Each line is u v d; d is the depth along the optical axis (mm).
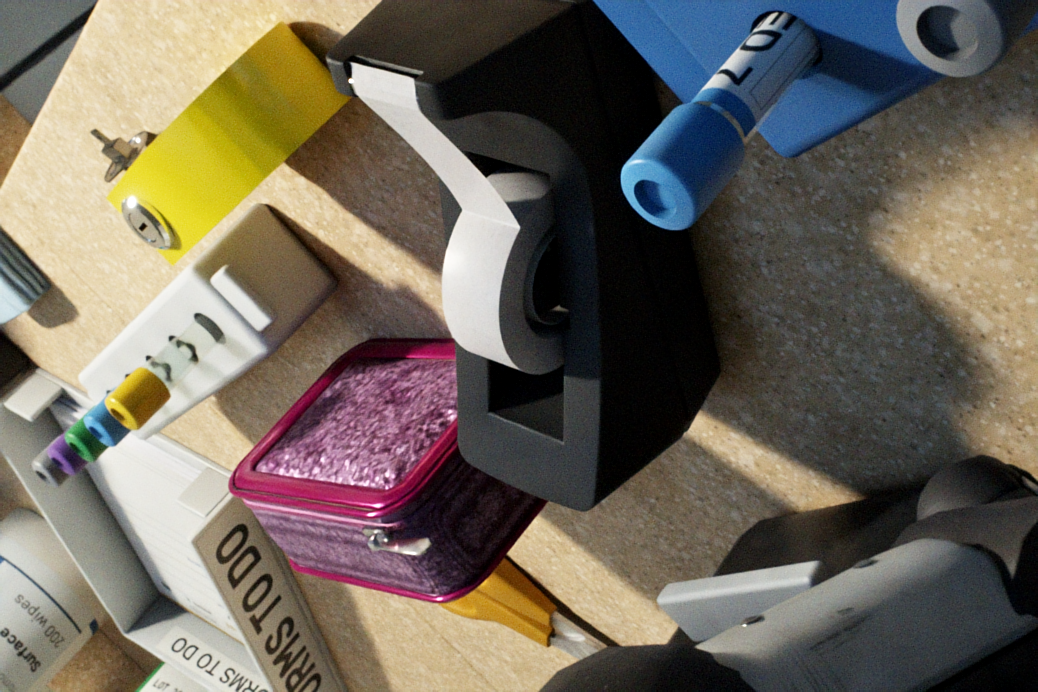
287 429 546
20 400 833
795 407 437
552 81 340
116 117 570
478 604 664
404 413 502
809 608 143
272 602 829
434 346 532
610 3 308
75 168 626
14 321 819
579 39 341
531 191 379
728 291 417
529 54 332
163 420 652
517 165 391
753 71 269
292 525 518
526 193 378
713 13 288
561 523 585
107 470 873
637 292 391
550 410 422
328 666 904
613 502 547
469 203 376
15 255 733
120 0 506
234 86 438
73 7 773
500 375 426
